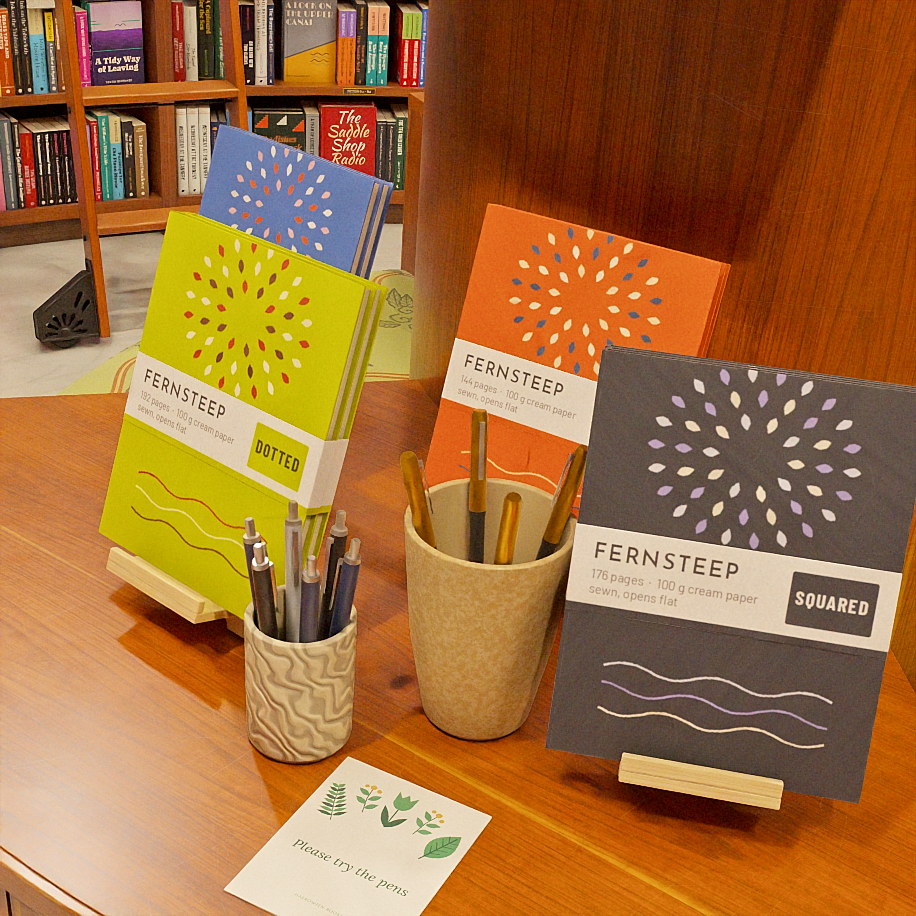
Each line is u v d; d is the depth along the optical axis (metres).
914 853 0.798
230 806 0.795
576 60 1.002
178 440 0.923
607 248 0.938
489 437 0.992
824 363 1.031
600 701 0.789
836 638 0.762
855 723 0.768
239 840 0.772
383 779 0.821
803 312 1.013
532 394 0.973
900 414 0.739
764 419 0.750
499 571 0.774
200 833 0.775
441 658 0.820
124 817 0.782
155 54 3.585
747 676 0.773
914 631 1.177
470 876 0.760
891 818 0.823
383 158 3.913
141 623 0.943
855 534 0.752
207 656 0.915
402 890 0.746
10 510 1.057
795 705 0.772
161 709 0.865
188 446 0.918
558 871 0.767
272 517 0.876
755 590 0.765
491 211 0.977
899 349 1.029
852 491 0.749
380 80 3.803
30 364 3.052
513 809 0.808
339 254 1.029
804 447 0.749
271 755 0.826
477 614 0.792
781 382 0.746
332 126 3.838
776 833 0.805
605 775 0.839
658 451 0.762
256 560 0.768
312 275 0.849
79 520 1.052
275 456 0.872
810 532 0.756
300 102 4.071
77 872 0.744
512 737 0.864
